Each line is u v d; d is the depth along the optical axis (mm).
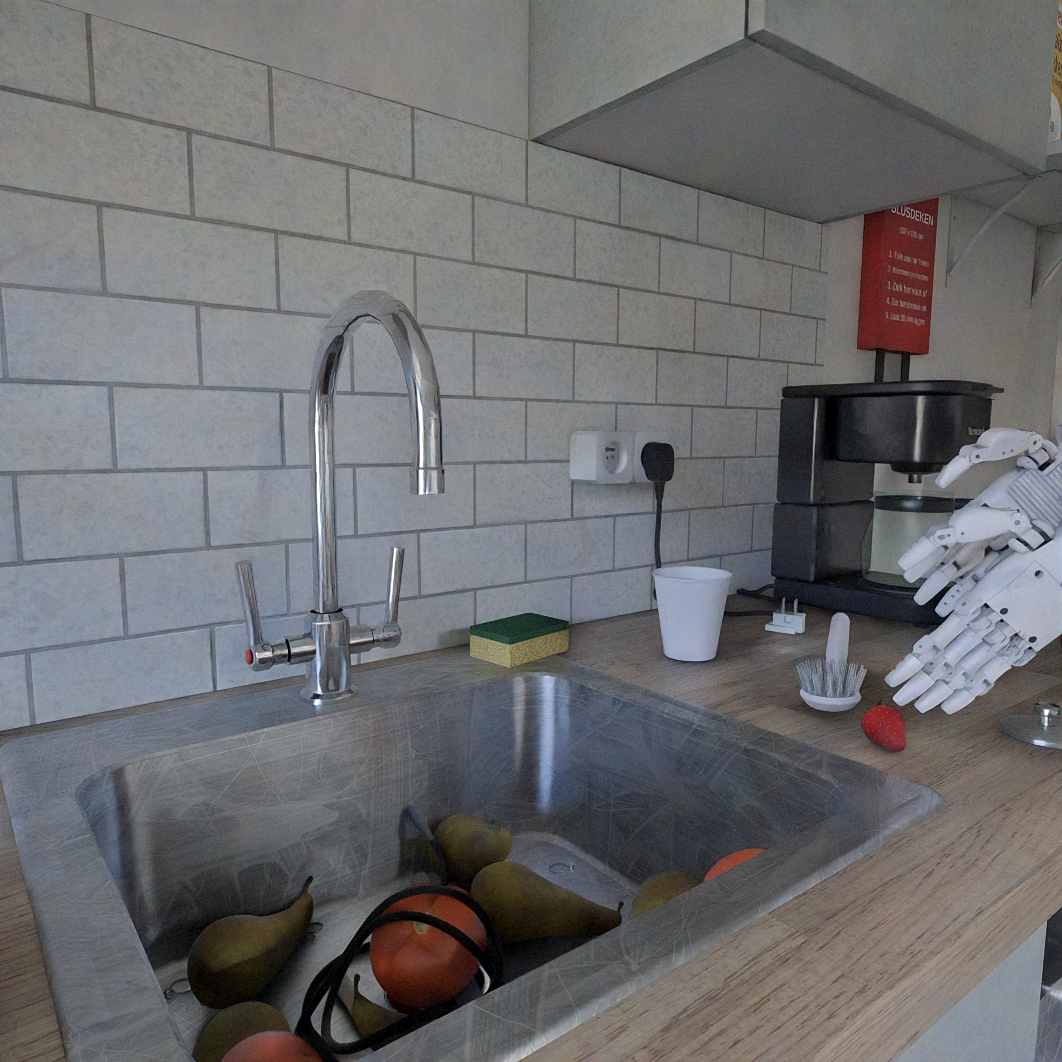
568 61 862
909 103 820
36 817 506
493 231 904
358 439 829
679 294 1099
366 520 844
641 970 365
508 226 916
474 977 609
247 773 654
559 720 818
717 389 1168
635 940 389
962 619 599
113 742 633
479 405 917
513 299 930
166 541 724
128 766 598
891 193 1121
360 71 799
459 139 866
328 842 700
